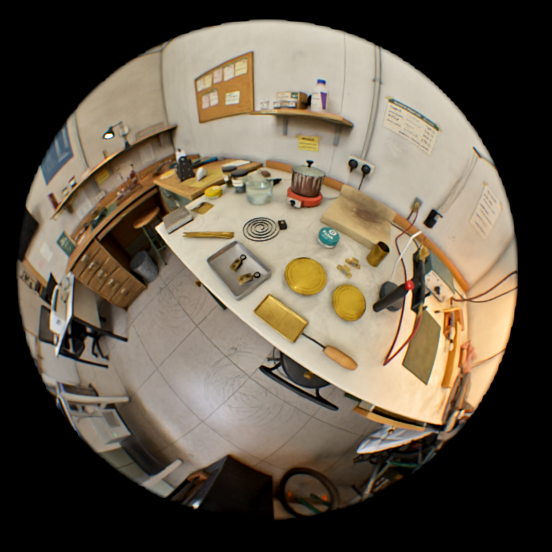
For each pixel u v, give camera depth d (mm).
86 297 625
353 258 332
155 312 1135
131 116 377
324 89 182
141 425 433
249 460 432
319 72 154
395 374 180
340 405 713
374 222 400
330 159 493
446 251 313
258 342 1042
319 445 505
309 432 601
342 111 281
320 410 712
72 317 327
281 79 248
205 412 694
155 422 519
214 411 710
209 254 357
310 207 472
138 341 952
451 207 205
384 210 400
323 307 281
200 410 698
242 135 633
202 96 432
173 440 446
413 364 177
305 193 428
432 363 157
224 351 995
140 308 1142
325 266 336
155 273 1326
